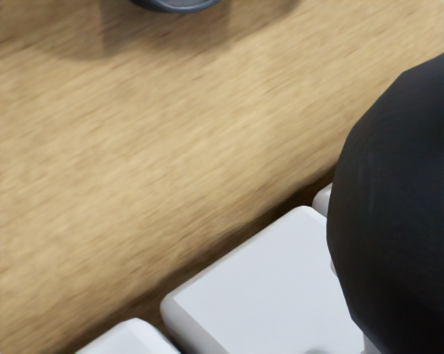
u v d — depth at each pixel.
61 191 0.177
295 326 0.180
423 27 0.232
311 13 0.201
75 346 0.202
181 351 0.195
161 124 0.186
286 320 0.182
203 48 0.184
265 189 0.221
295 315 0.182
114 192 0.187
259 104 0.204
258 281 0.191
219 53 0.187
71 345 0.201
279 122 0.212
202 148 0.198
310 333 0.179
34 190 0.172
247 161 0.211
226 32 0.186
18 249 0.177
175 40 0.177
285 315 0.183
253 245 0.199
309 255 0.195
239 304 0.186
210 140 0.199
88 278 0.194
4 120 0.160
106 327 0.206
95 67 0.167
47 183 0.173
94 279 0.196
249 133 0.206
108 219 0.189
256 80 0.199
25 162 0.167
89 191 0.182
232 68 0.192
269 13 0.191
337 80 0.219
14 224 0.173
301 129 0.219
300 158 0.224
